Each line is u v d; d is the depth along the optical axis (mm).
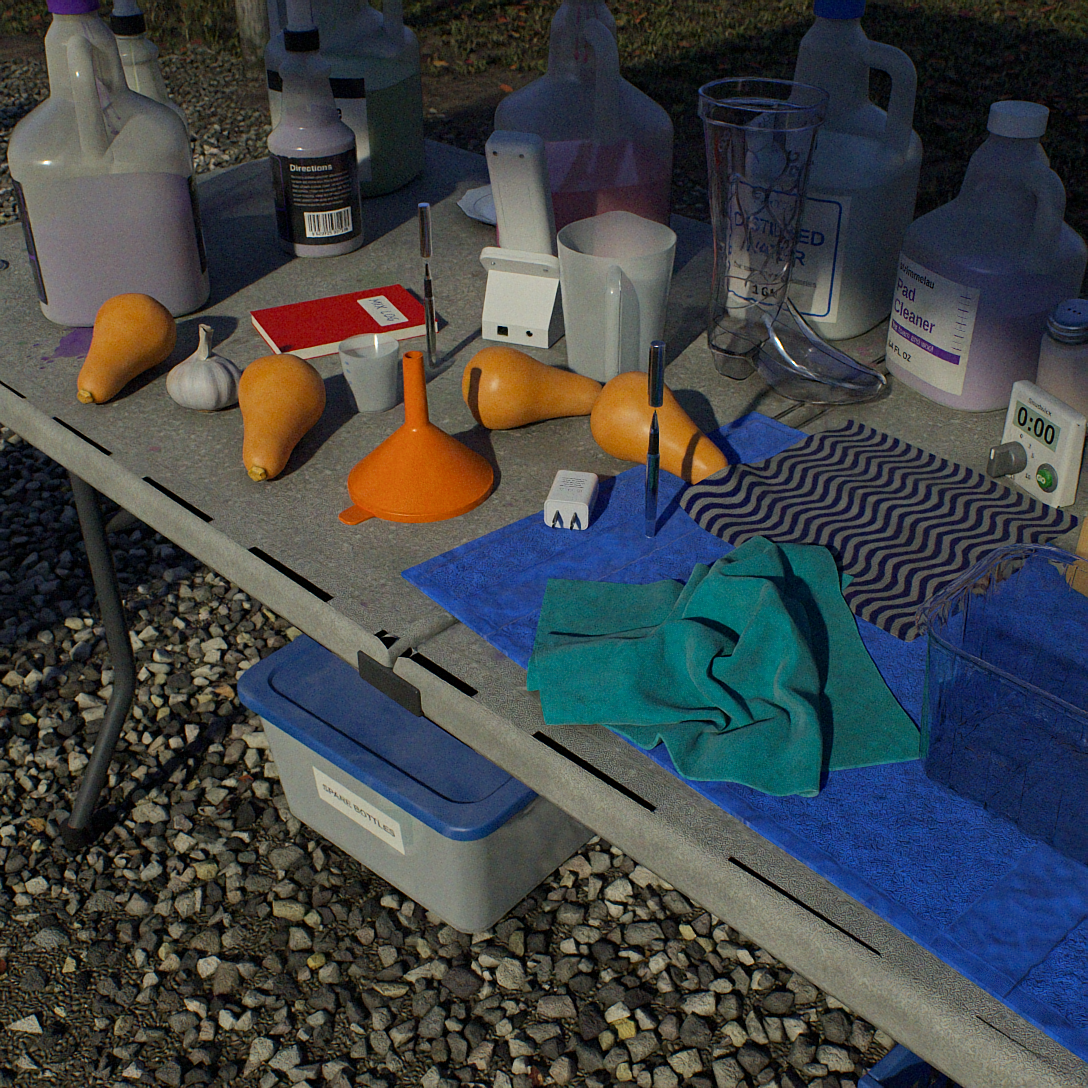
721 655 776
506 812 1450
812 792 712
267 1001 1509
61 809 1759
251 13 4876
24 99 4741
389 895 1633
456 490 968
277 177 1360
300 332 1210
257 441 997
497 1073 1437
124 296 1141
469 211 1477
